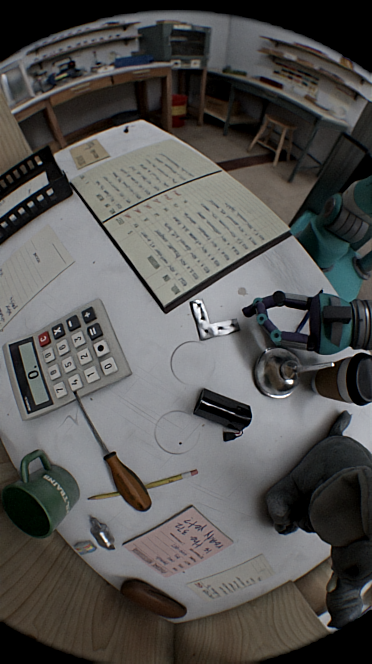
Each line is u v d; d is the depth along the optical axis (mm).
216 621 150
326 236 396
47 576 132
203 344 297
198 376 288
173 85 1154
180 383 286
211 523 238
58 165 394
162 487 256
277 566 213
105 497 244
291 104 703
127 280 316
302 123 1065
